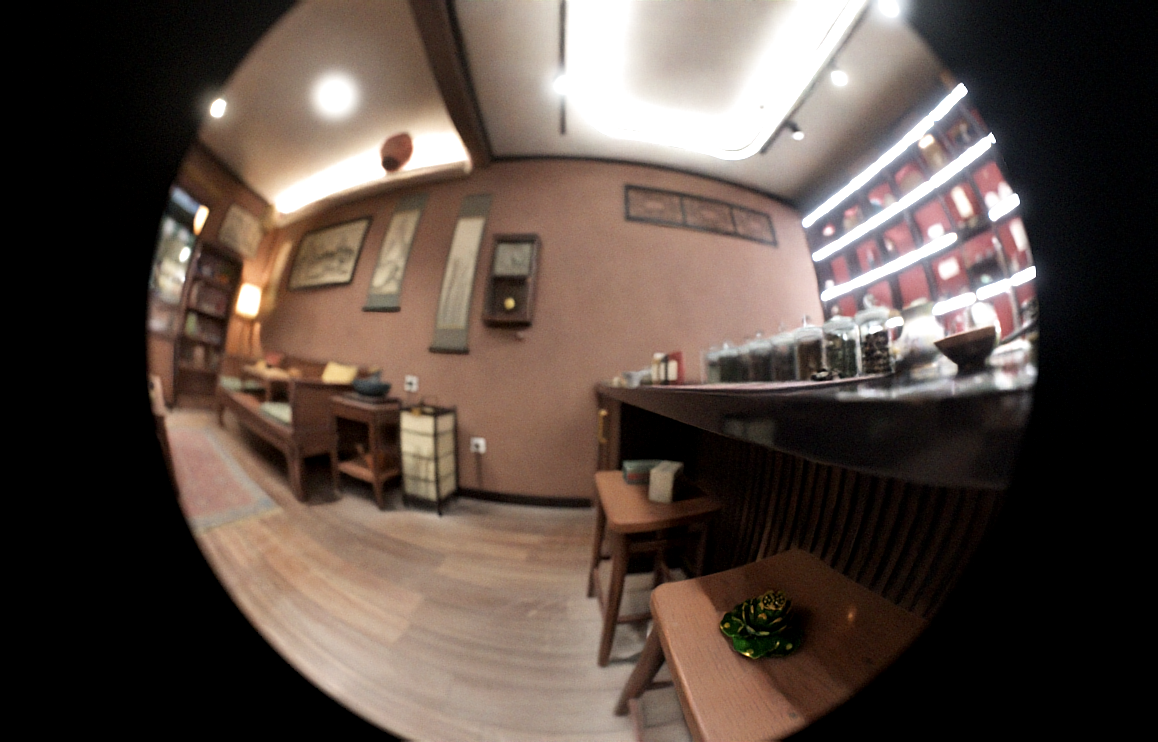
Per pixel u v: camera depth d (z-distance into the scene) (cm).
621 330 169.3
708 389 25.9
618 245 180.7
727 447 70.7
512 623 47.5
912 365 18.7
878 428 6.3
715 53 85.1
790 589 16.1
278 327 144.2
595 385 154.7
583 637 44.4
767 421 14.7
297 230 163.7
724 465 70.0
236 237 89.2
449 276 166.6
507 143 174.6
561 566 84.8
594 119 135.9
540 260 174.4
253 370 82.7
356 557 51.1
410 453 115.1
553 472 149.6
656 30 77.7
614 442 102.9
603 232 181.9
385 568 53.9
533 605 58.3
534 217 180.6
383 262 165.0
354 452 136.6
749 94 108.6
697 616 16.8
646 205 189.7
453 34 67.8
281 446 65.3
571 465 151.3
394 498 113.1
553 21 74.0
